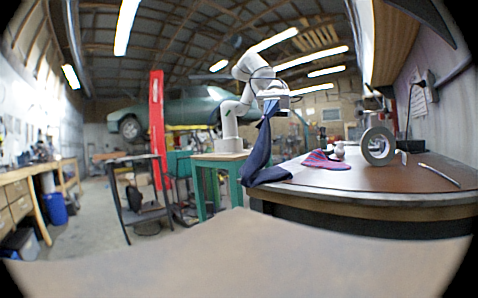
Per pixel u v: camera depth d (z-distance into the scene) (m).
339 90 5.369
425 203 0.077
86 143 4.958
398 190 0.130
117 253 0.090
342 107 5.306
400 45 0.277
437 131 0.203
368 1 0.454
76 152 3.640
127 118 3.783
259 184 0.302
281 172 0.309
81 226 1.203
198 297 0.061
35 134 1.090
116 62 4.314
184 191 2.980
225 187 3.121
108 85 5.172
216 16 3.450
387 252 0.056
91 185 3.260
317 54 2.740
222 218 0.170
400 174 0.178
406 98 0.497
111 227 1.384
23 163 0.483
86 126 4.940
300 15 2.775
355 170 0.280
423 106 0.296
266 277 0.076
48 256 0.426
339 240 0.095
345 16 1.963
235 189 0.586
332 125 5.757
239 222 0.158
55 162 1.281
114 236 1.213
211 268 0.089
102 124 5.526
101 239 1.090
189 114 3.814
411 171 0.169
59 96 2.115
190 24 4.171
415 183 0.122
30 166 0.595
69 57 2.279
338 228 0.221
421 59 0.204
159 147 3.064
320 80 5.952
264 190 0.305
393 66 0.464
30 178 0.567
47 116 1.529
